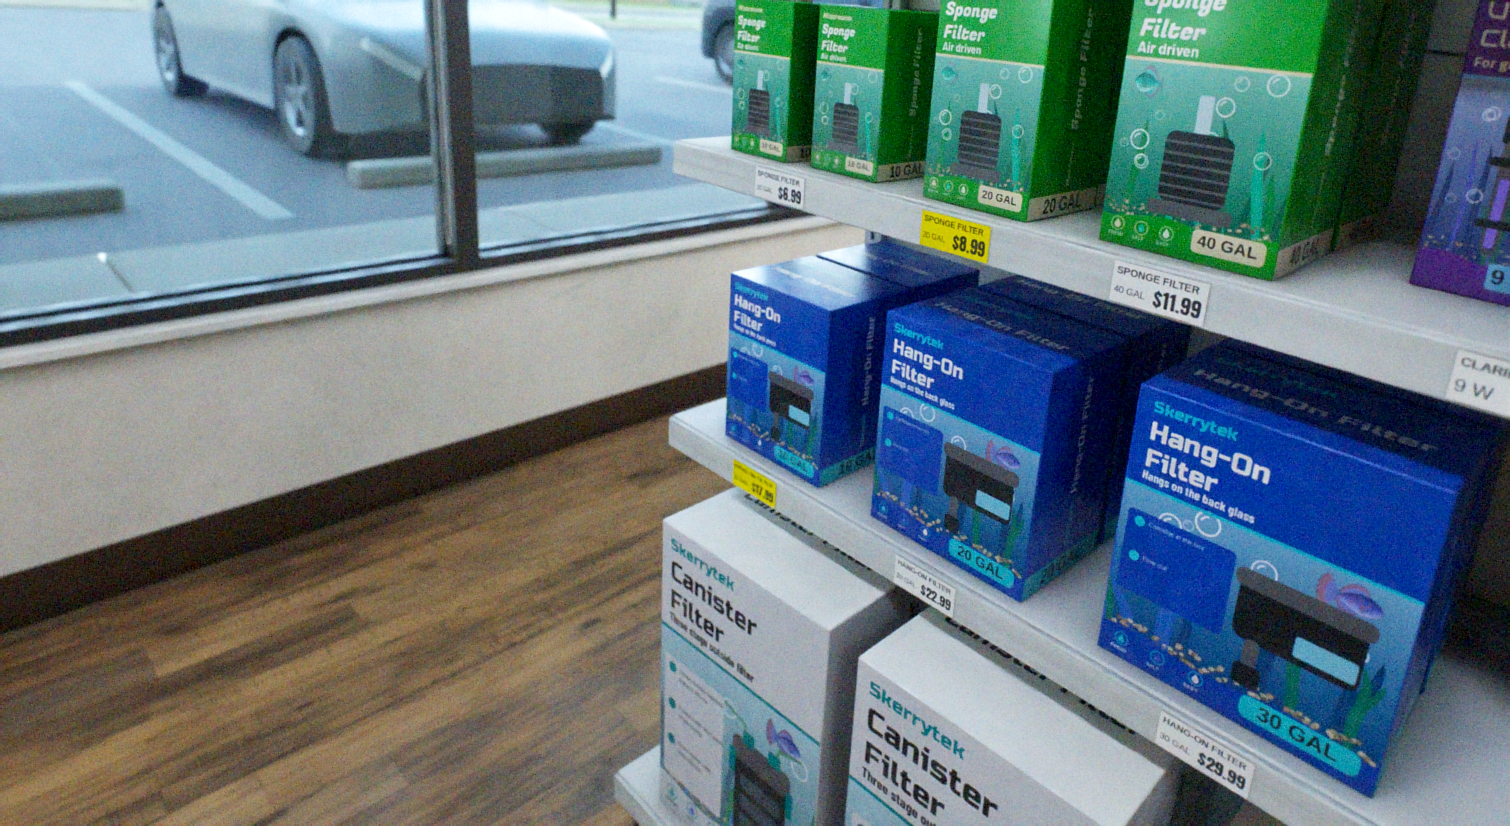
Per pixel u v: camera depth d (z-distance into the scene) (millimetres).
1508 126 559
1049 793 681
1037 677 793
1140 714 675
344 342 1738
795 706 883
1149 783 691
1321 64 556
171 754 1260
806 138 884
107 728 1293
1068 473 768
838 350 886
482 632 1540
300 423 1714
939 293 995
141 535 1563
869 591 891
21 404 1404
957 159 735
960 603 781
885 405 836
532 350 2043
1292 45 556
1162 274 609
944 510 805
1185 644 665
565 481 2023
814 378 893
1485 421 637
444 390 1911
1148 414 656
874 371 938
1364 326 530
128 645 1450
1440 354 506
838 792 912
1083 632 732
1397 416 633
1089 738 730
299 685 1397
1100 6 703
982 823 732
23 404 1406
